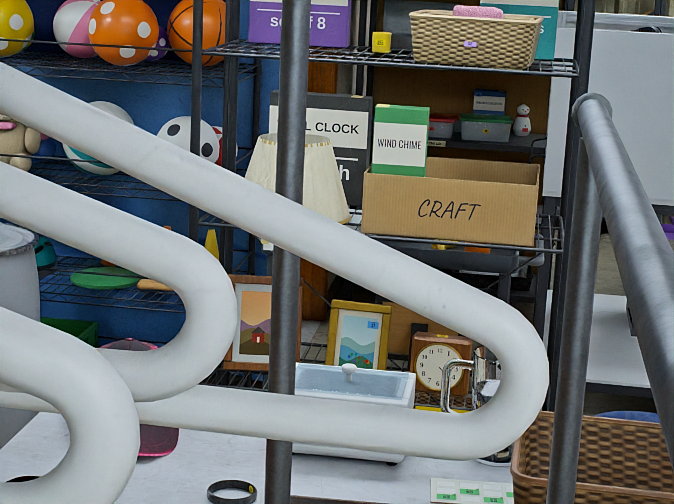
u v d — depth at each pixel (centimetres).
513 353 25.3
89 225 20.3
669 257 58.0
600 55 433.6
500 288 371.4
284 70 112.0
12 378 15.2
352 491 190.2
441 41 308.8
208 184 25.8
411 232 317.5
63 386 15.1
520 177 342.0
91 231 20.3
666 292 51.5
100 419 15.2
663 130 435.8
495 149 593.5
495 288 617.3
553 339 359.3
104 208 20.6
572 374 114.3
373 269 25.5
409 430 26.1
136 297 484.1
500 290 371.6
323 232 25.7
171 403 27.1
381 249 25.7
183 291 20.4
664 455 176.7
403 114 316.1
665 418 40.7
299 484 191.7
